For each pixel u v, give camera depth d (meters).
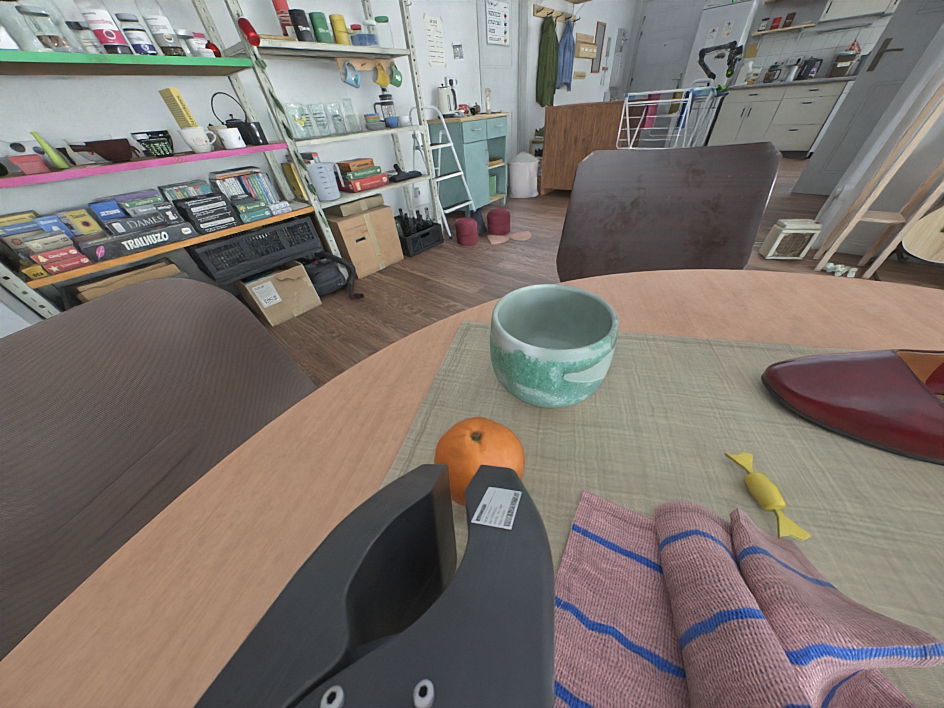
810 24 3.892
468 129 2.629
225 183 1.614
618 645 0.137
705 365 0.276
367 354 1.489
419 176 2.319
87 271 1.214
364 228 2.060
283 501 0.205
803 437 0.215
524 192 3.615
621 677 0.129
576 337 0.274
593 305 0.240
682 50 4.841
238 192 1.672
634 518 0.178
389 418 0.254
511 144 3.935
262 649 0.060
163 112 1.561
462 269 2.188
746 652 0.105
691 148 0.613
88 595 0.170
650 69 5.193
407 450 0.228
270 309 1.704
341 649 0.059
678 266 0.732
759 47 4.358
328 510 0.198
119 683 0.142
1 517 0.218
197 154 1.330
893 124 1.687
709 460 0.206
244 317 0.370
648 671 0.130
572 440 0.225
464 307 1.774
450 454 0.174
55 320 0.254
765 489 0.176
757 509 0.180
